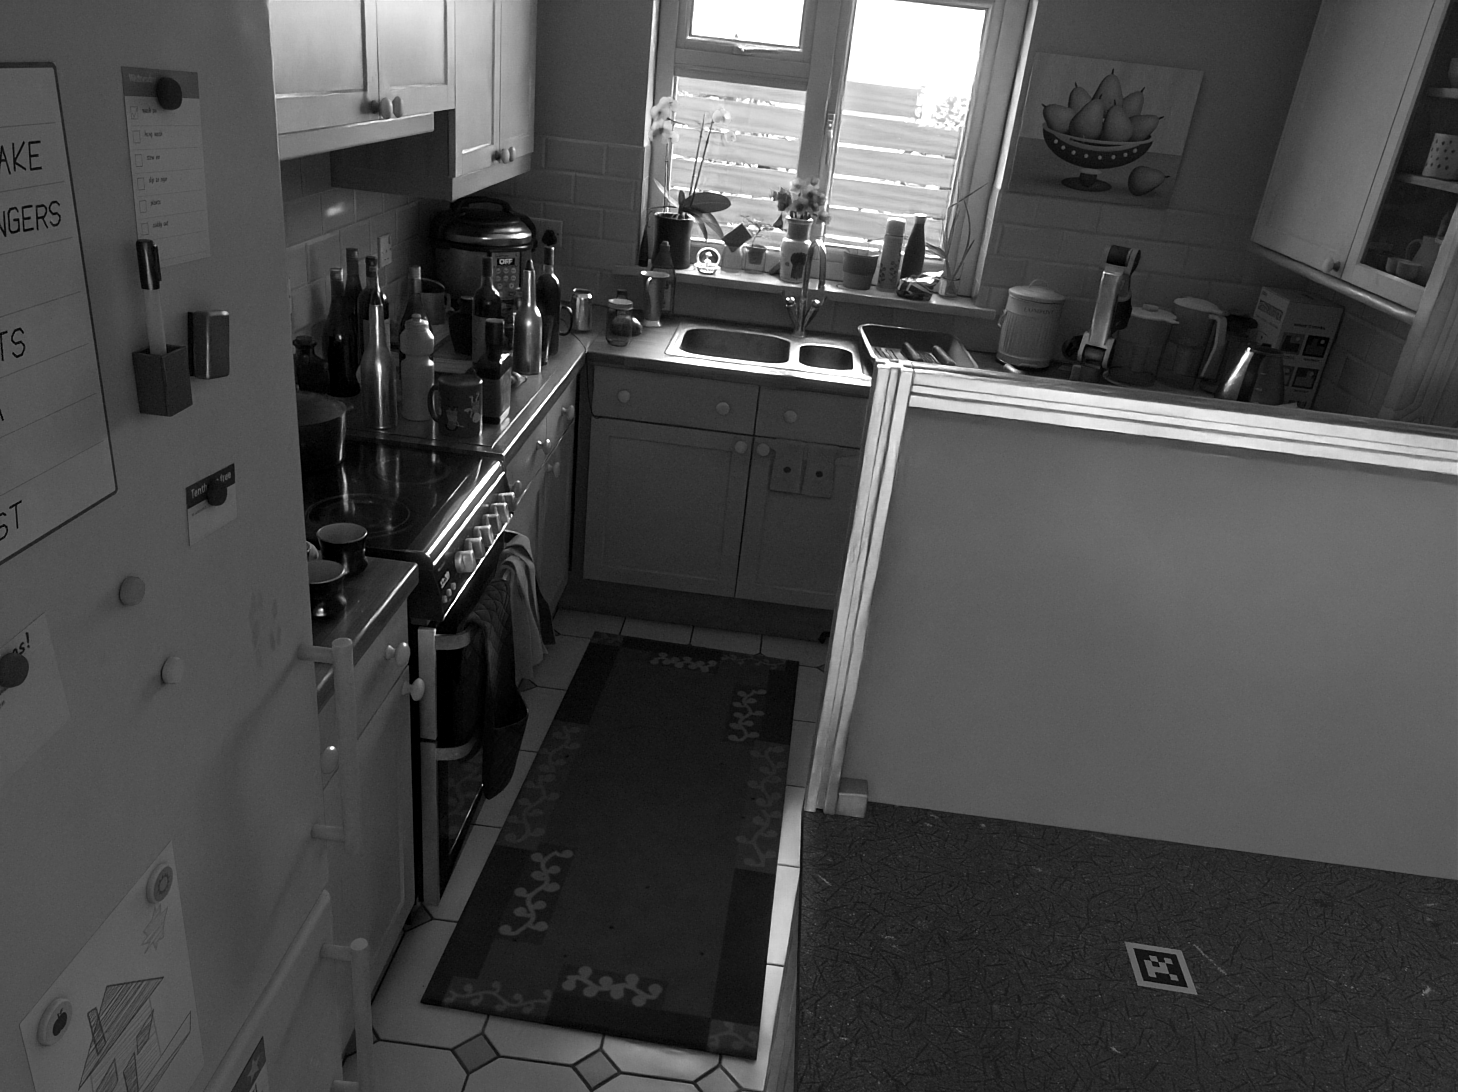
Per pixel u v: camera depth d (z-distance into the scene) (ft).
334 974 4.885
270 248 3.434
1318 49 9.690
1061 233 11.470
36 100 2.308
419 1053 6.634
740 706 10.455
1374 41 8.763
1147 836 4.718
